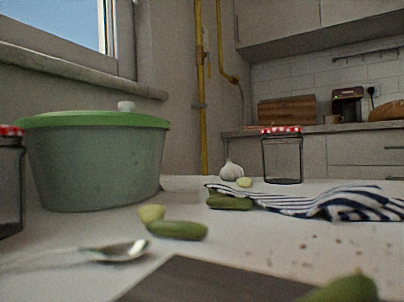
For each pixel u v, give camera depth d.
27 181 0.419
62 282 0.145
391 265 0.148
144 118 0.321
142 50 0.764
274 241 0.192
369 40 1.409
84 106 0.526
